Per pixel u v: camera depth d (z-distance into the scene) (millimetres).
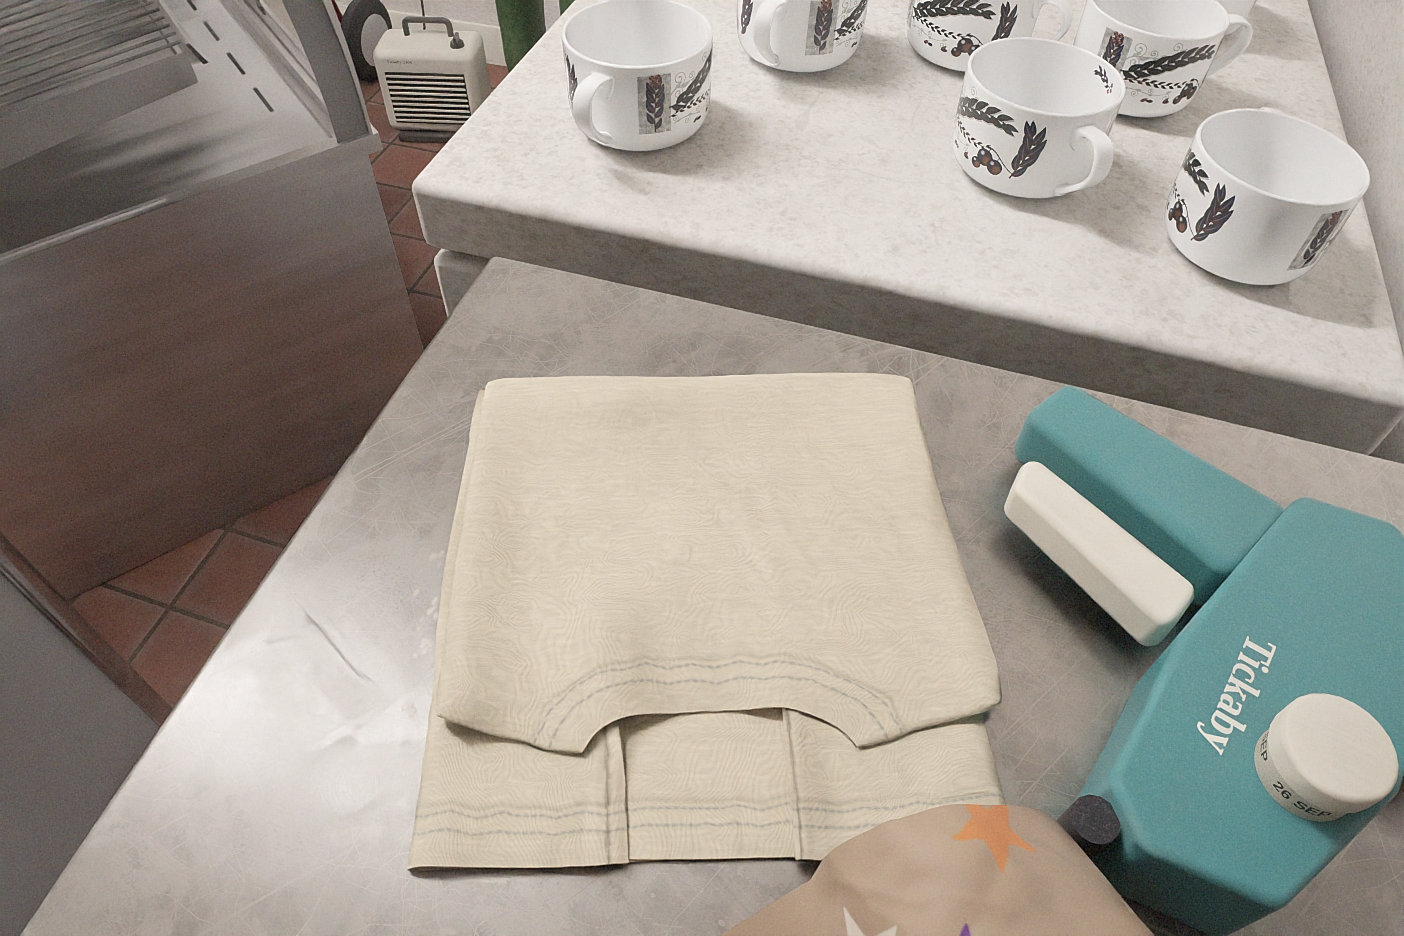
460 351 469
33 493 1232
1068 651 369
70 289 1088
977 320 552
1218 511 366
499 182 608
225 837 317
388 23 2308
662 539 388
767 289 583
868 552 387
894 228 584
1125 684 360
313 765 335
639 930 302
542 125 652
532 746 336
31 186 1135
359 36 2211
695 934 302
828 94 685
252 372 1320
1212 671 315
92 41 1049
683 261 587
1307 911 307
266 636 367
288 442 1443
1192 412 553
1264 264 529
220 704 348
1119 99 557
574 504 399
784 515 397
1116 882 302
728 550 385
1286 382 516
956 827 260
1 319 1061
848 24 667
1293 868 274
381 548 394
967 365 469
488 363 464
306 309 1306
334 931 300
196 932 298
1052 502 374
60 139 1016
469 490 394
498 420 418
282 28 1352
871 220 589
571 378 436
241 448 1396
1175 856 277
